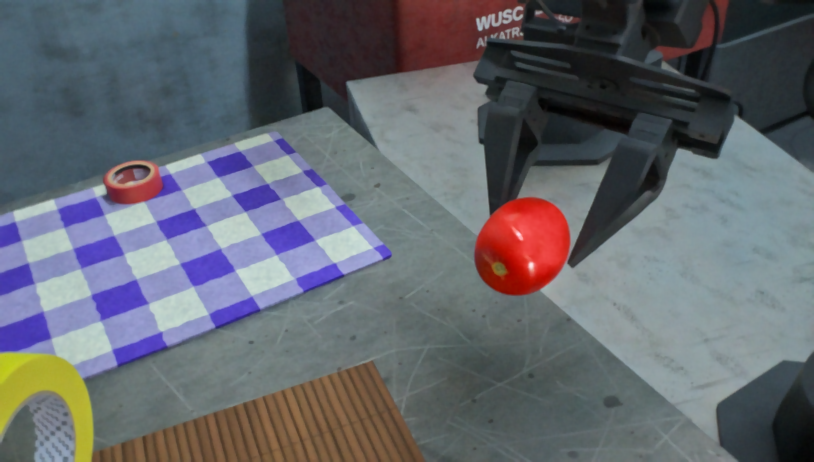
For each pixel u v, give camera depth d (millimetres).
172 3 1654
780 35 2267
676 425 499
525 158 474
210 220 708
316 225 695
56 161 1701
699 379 659
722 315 720
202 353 575
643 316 725
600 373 539
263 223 701
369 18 1290
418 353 564
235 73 1811
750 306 728
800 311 719
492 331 578
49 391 433
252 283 633
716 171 919
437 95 1119
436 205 716
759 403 623
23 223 723
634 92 451
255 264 653
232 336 588
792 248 795
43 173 1700
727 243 807
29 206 752
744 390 635
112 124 1723
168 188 759
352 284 631
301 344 577
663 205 868
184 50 1720
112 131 1731
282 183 756
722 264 780
